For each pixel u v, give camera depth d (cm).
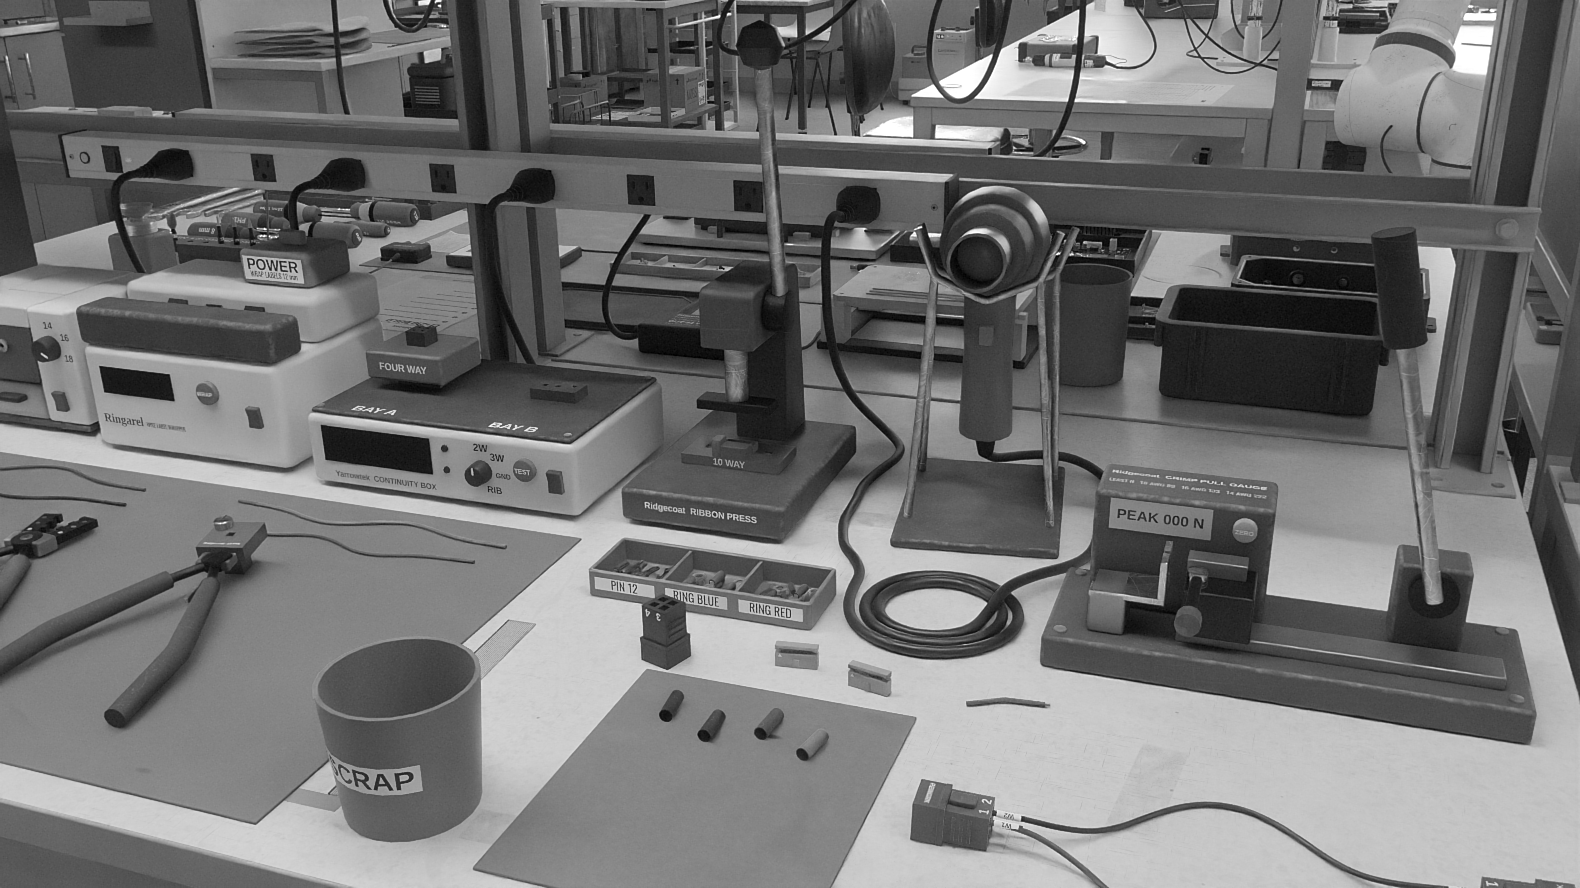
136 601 93.4
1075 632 86.2
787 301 105.4
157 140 140.4
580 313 159.3
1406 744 78.5
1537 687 83.7
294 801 75.2
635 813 73.5
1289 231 110.8
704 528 105.0
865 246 180.0
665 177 122.9
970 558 100.9
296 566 101.0
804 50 799.4
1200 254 180.7
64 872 77.3
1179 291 138.3
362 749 69.5
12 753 79.6
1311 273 155.8
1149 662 84.1
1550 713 81.1
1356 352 123.6
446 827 72.6
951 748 78.8
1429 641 83.4
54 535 104.0
